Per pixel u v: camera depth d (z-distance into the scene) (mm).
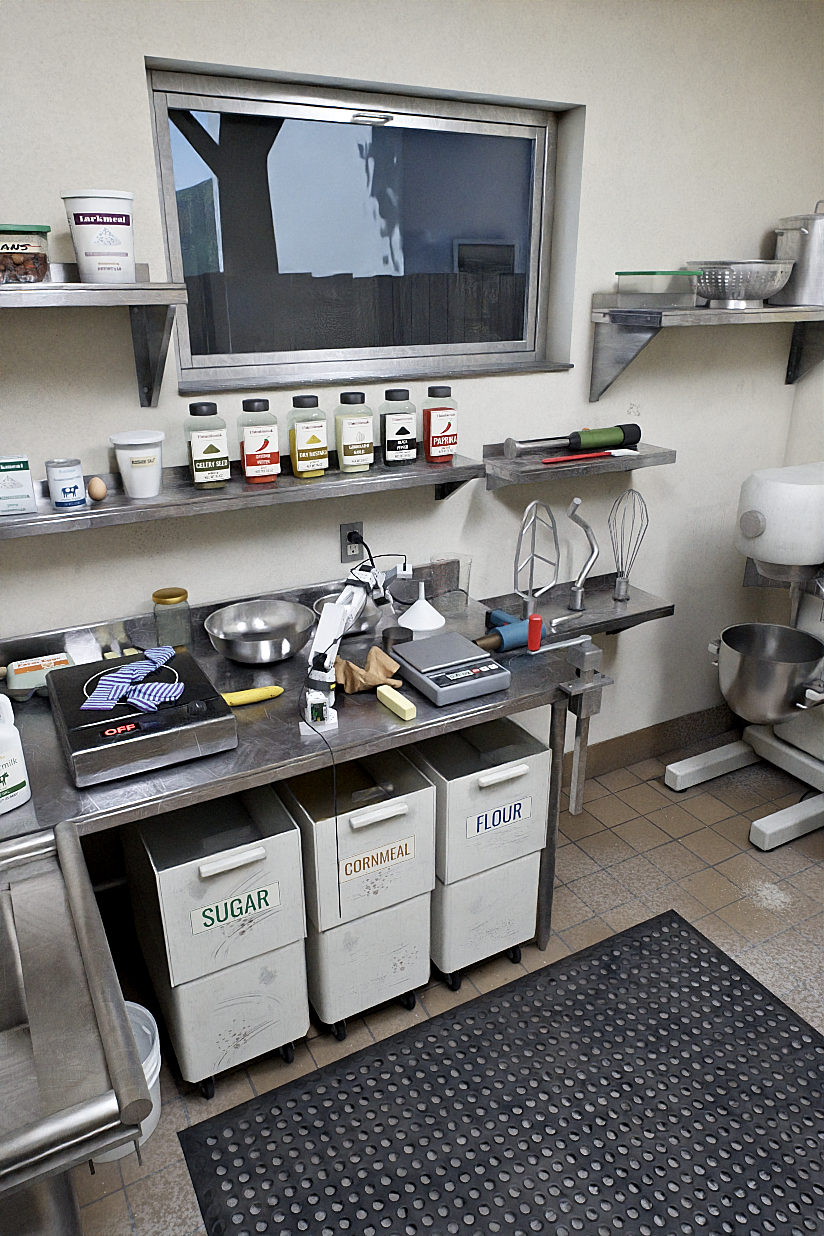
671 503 2977
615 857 2805
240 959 1853
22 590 2023
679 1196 1761
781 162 2708
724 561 3216
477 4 2083
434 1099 1982
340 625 1826
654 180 2500
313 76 1977
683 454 2926
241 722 1842
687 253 2647
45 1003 1180
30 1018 1156
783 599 3302
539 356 2652
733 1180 1792
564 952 2412
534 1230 1699
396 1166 1822
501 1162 1830
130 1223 1724
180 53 1815
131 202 1705
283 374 2278
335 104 2114
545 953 2409
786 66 2593
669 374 2776
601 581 2932
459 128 2295
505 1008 2215
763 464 3141
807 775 3073
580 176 2384
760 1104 1956
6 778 1513
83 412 1958
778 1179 1794
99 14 1725
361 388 2271
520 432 2567
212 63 1854
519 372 2494
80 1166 1835
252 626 2253
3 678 2039
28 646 2042
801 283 2625
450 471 2271
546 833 2258
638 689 3221
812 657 2888
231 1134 1903
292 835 1809
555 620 2592
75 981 1216
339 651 2189
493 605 2734
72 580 2072
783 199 2763
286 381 2142
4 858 1423
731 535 3186
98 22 1728
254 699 1909
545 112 2391
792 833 2838
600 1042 2116
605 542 2887
